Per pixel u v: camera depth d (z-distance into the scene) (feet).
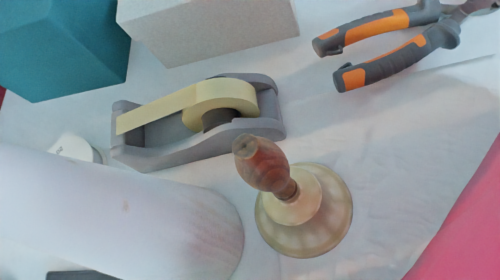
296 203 0.829
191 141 1.060
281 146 1.107
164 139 1.147
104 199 0.599
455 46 1.028
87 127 1.354
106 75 1.326
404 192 0.960
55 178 0.523
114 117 1.098
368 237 0.944
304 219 0.835
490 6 1.041
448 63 1.056
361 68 1.024
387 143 1.021
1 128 1.497
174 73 1.330
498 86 0.989
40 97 1.446
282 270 0.974
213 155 1.132
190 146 1.061
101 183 0.607
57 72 1.290
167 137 1.147
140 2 1.085
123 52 1.390
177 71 1.329
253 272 0.994
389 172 0.990
